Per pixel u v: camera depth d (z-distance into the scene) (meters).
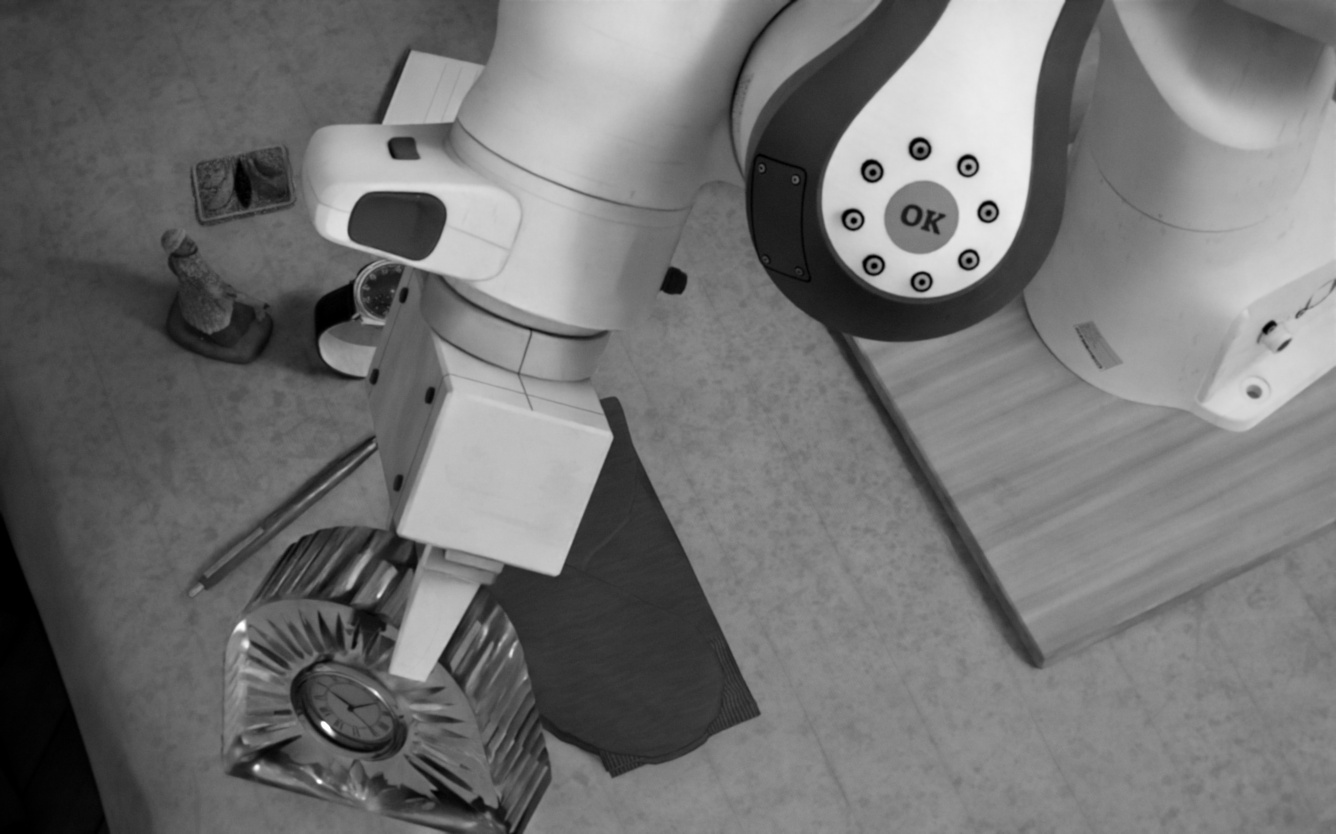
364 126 0.970
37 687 1.898
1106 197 1.320
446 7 1.550
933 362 1.424
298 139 1.507
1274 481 1.393
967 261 0.848
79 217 1.481
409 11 1.549
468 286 0.951
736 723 1.340
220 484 1.404
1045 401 1.414
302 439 1.417
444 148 0.949
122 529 1.392
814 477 1.410
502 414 0.924
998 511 1.383
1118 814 1.321
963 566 1.387
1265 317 1.373
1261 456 1.400
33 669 1.905
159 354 1.440
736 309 1.458
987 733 1.342
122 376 1.434
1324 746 1.339
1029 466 1.396
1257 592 1.380
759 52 0.921
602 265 0.933
